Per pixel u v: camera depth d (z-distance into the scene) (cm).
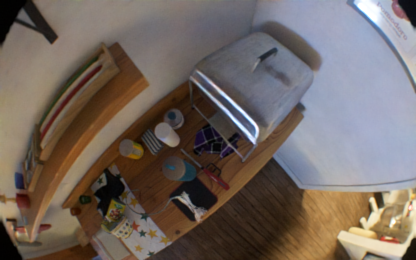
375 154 35.8
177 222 52.9
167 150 62.3
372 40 15.9
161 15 28.4
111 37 23.5
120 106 21.8
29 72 9.0
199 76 37.6
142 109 55.7
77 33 15.3
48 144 15.5
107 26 20.3
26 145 15.0
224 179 58.5
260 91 33.2
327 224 118.7
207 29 44.4
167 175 39.1
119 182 56.5
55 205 37.5
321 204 128.7
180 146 62.8
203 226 128.7
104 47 19.7
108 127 46.4
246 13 47.7
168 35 36.2
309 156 92.1
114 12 18.6
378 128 30.3
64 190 41.0
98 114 19.3
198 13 35.4
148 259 112.5
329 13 23.8
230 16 44.7
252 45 38.5
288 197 135.1
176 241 122.6
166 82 54.2
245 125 35.2
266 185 140.4
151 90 51.3
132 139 62.1
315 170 94.4
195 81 40.4
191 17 35.4
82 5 11.0
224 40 56.4
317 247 109.1
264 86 33.6
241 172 59.2
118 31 23.7
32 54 7.5
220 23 45.4
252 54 37.1
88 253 91.9
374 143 34.9
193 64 57.0
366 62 23.5
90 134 19.8
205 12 36.5
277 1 36.2
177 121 60.6
